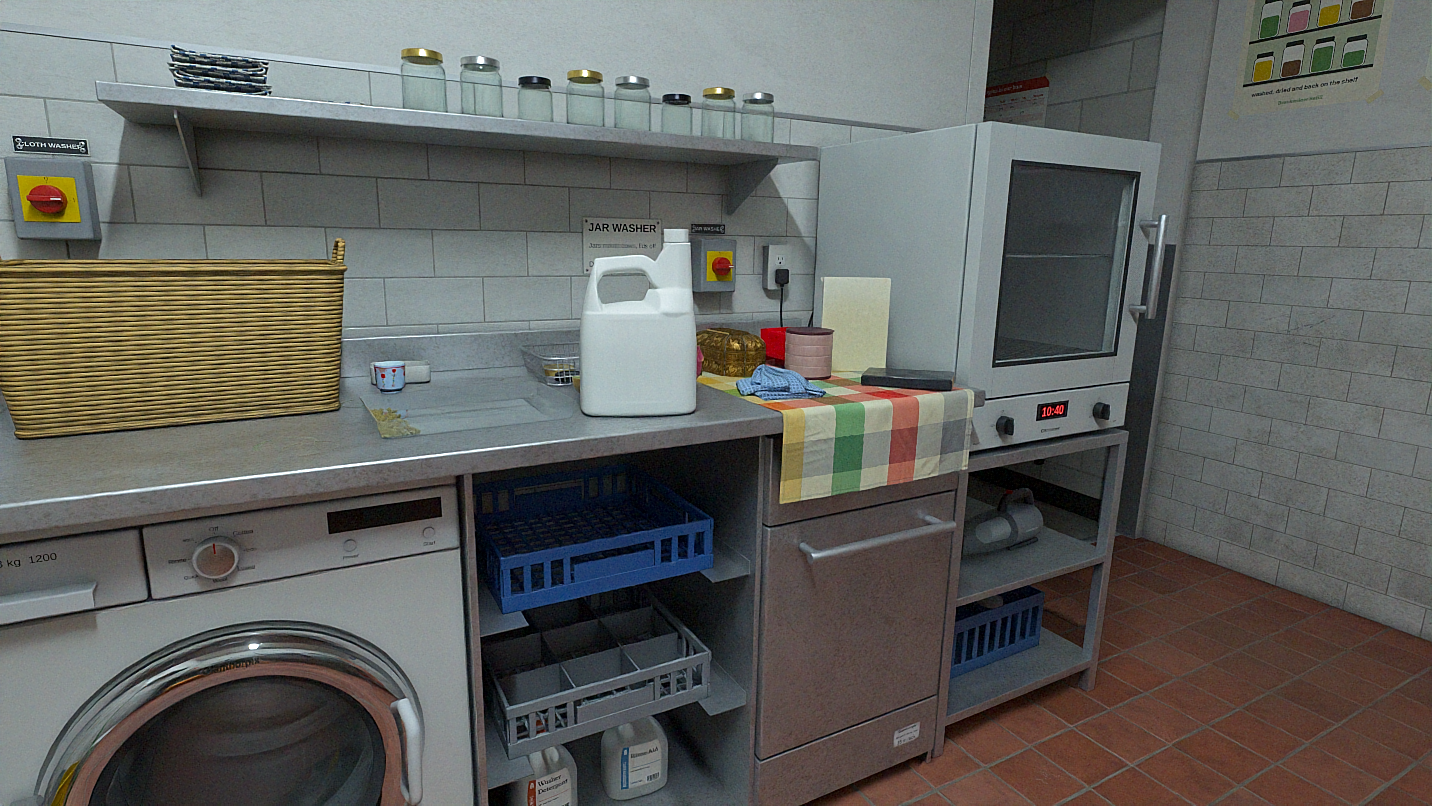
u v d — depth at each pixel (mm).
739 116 1850
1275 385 2622
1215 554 2846
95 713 910
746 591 1413
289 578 1018
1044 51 3306
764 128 1890
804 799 1529
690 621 1643
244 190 1387
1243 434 2725
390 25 1454
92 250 1298
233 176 1375
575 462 1811
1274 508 2657
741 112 1710
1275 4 2530
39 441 1025
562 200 1677
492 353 1646
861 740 1579
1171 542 2989
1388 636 2337
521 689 1416
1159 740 1826
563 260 1704
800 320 2033
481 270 1620
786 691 1448
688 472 1590
